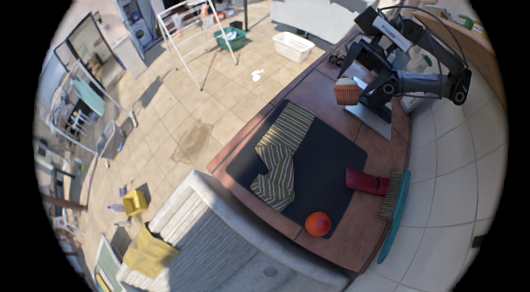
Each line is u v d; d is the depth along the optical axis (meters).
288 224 0.263
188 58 1.823
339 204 0.281
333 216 0.269
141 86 1.571
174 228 0.272
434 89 0.178
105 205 0.733
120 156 1.071
